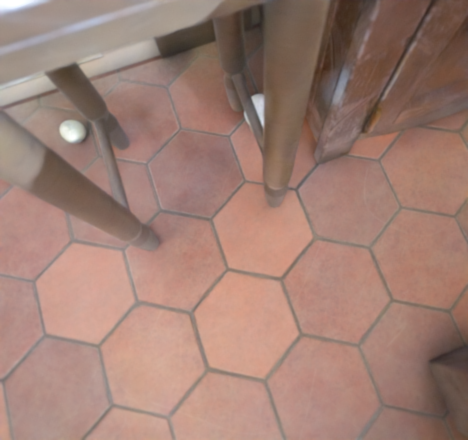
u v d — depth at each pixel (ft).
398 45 1.627
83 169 2.824
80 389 2.446
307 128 2.846
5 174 1.123
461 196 2.685
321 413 2.371
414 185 2.715
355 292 2.545
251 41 3.045
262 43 3.045
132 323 2.537
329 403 2.384
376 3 1.341
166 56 3.013
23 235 2.707
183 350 2.486
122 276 2.616
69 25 0.638
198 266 2.617
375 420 2.354
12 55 0.803
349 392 2.396
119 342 2.510
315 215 2.682
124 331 2.526
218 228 2.678
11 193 2.788
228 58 2.247
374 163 2.764
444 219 2.648
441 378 2.287
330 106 2.116
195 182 2.767
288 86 1.215
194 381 2.438
